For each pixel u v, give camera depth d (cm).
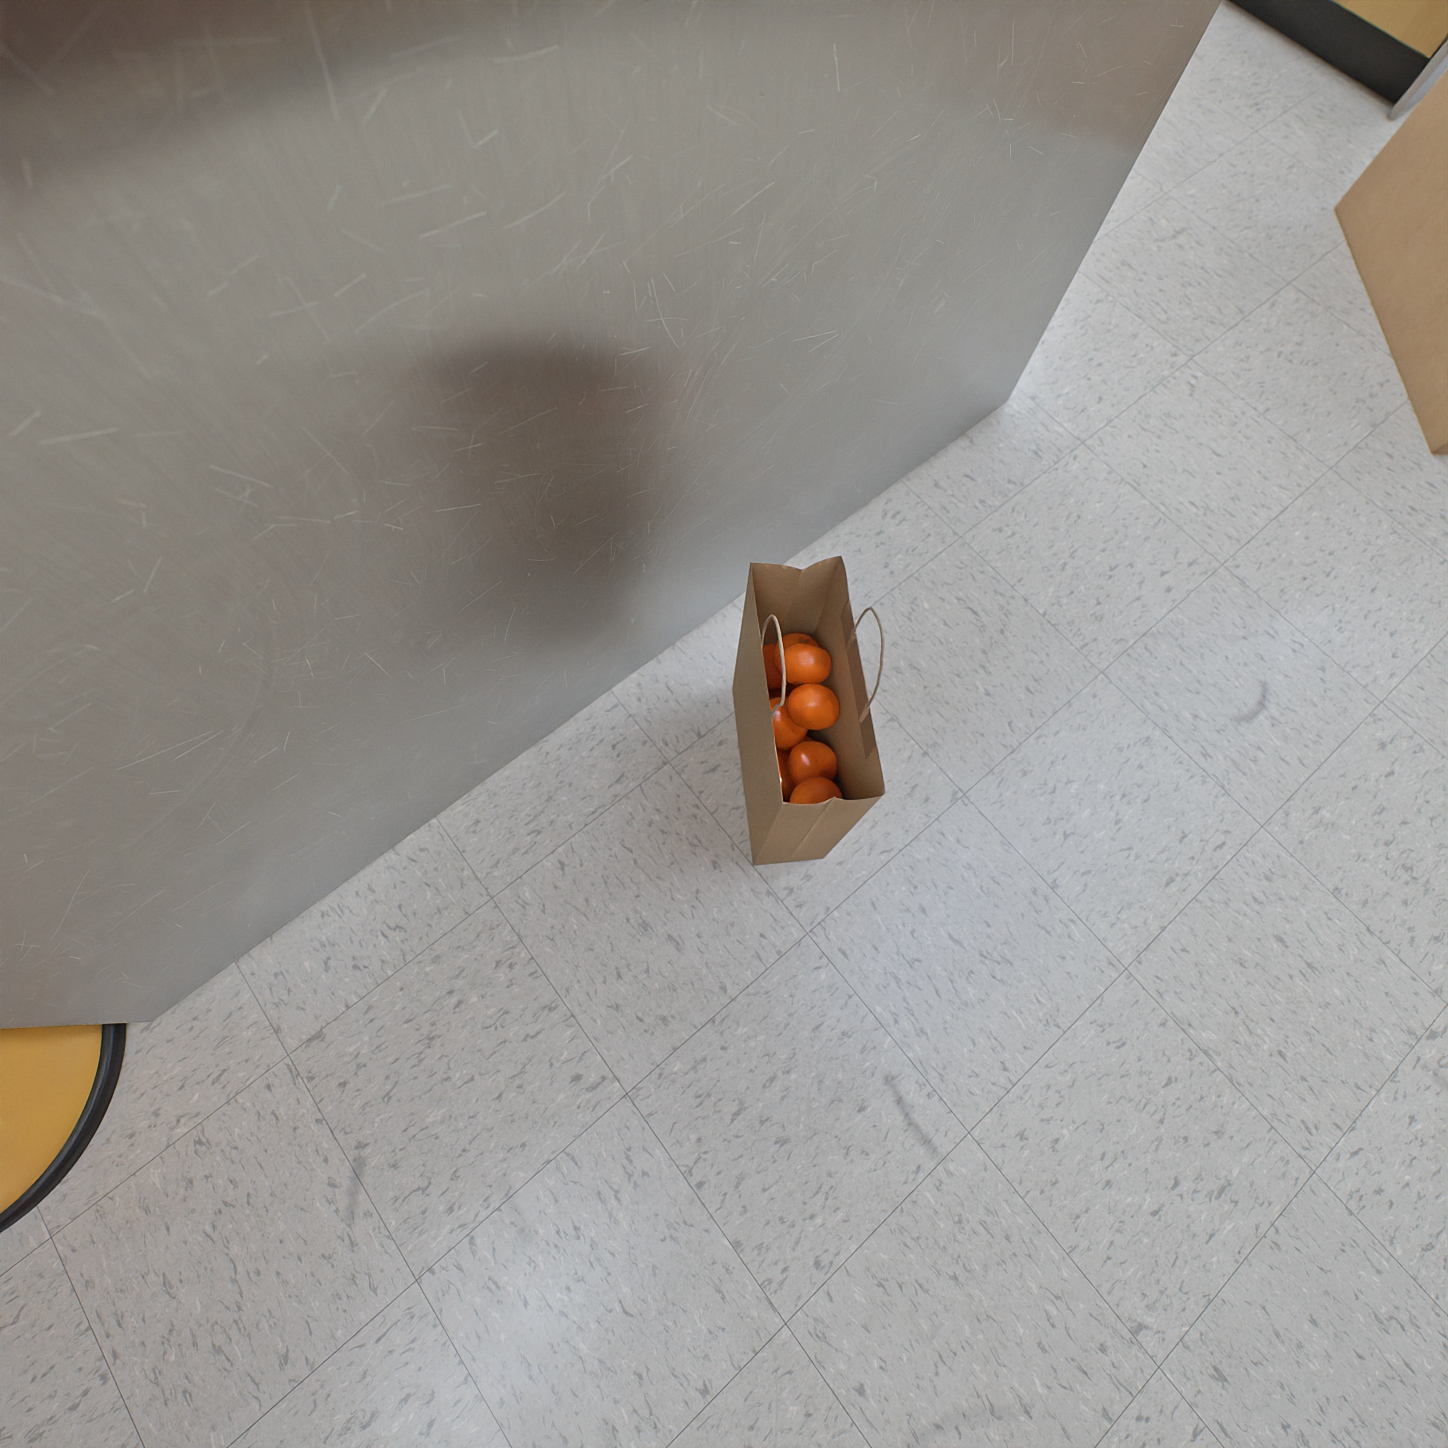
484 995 96.6
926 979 98.5
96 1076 90.1
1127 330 138.0
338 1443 80.9
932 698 112.1
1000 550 121.2
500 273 46.9
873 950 99.6
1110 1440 82.5
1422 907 103.3
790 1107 93.0
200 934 85.4
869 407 96.3
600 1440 81.5
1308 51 167.4
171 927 80.1
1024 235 88.7
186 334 37.9
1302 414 132.2
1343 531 124.0
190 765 62.6
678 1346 84.5
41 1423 80.9
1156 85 82.6
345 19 32.6
